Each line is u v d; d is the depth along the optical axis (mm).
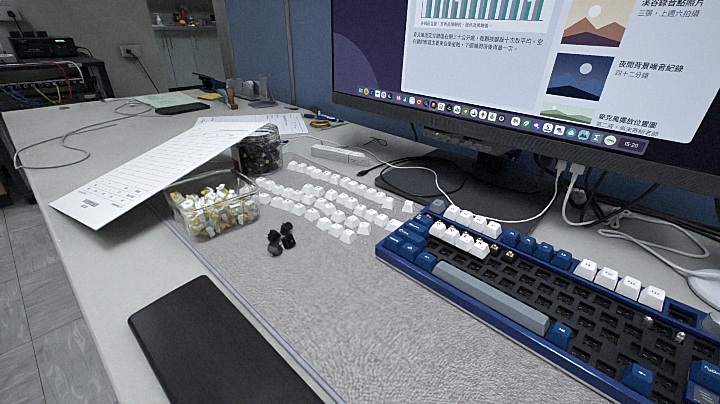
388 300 354
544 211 494
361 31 580
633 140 379
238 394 249
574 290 349
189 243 433
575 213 533
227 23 1289
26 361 1071
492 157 631
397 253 401
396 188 563
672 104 347
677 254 444
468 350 303
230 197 474
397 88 571
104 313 333
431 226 427
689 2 315
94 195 494
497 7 425
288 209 510
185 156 537
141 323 308
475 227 420
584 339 302
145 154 605
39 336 1154
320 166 667
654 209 538
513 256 380
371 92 612
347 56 621
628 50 356
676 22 325
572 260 370
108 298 351
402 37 531
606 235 474
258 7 1122
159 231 460
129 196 455
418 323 328
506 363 292
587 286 344
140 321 310
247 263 401
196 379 261
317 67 1023
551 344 287
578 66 390
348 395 264
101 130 842
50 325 1195
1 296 1310
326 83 1020
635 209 539
